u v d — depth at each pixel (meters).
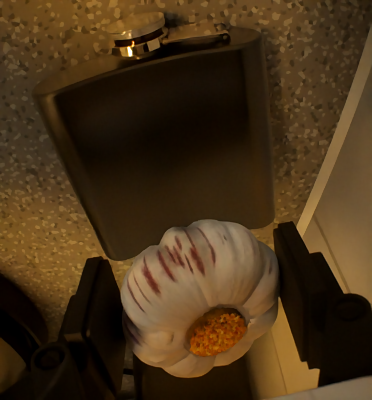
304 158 0.202
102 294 0.121
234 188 0.179
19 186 0.193
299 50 0.163
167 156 0.165
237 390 0.279
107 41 0.151
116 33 0.130
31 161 0.184
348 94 0.179
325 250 0.206
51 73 0.157
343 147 0.192
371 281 0.162
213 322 0.114
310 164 0.206
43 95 0.136
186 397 0.275
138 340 0.122
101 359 0.106
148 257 0.120
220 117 0.154
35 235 0.216
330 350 0.081
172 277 0.113
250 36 0.138
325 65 0.168
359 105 0.176
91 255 0.232
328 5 0.149
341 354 0.079
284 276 0.123
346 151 0.189
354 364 0.076
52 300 0.257
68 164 0.157
